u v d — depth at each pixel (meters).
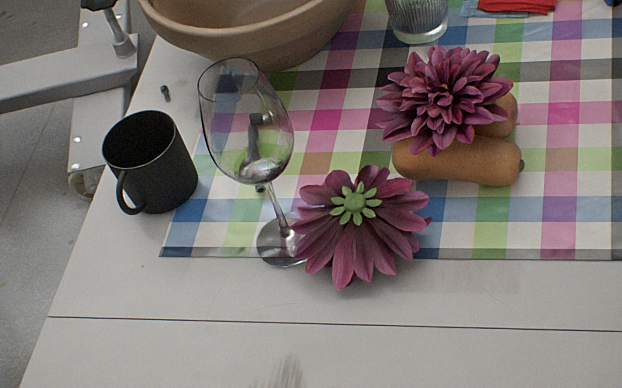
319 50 1.303
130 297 1.124
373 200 1.068
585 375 0.952
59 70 2.550
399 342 1.016
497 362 0.980
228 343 1.058
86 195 2.504
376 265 1.053
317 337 1.040
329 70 1.284
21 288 2.397
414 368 0.995
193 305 1.099
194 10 1.338
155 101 1.318
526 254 1.049
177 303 1.105
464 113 1.089
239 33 1.164
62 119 2.744
